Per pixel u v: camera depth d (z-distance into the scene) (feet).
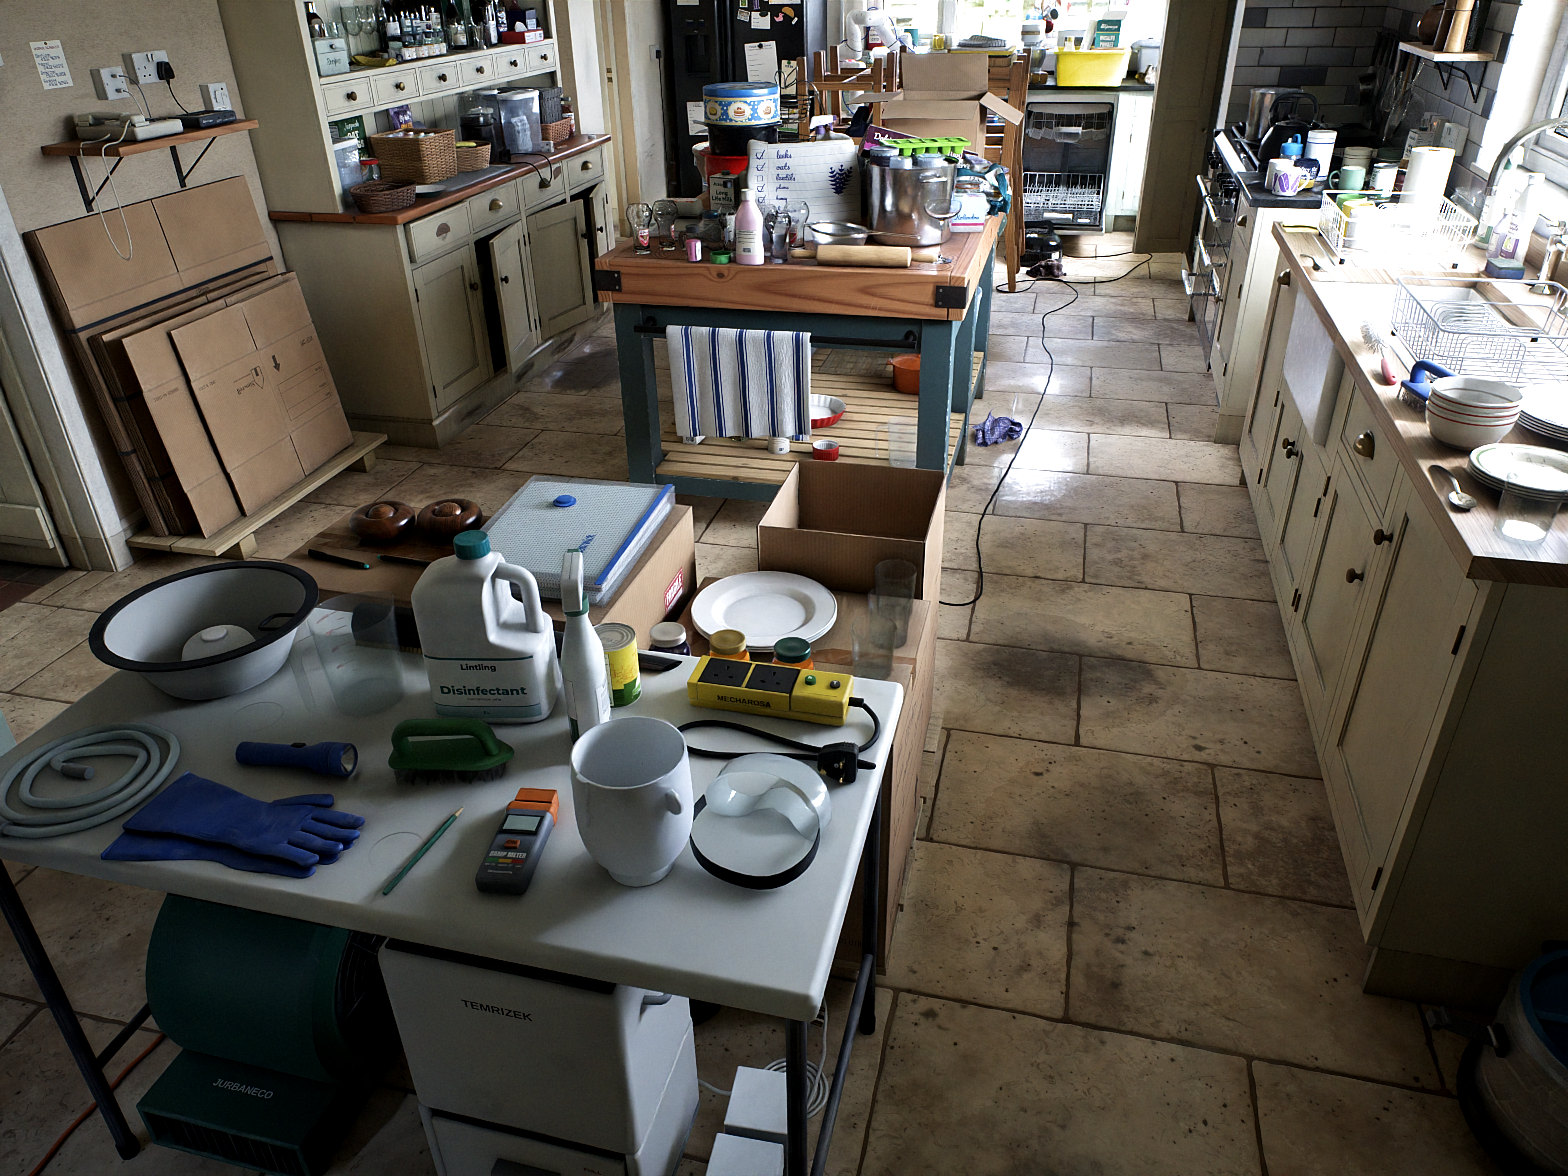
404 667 5.594
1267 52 16.568
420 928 4.118
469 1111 5.078
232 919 5.630
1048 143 25.414
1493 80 11.371
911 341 10.293
